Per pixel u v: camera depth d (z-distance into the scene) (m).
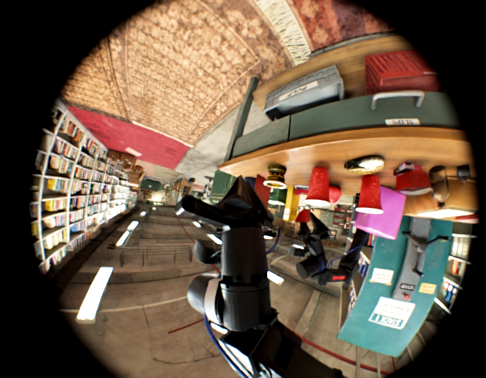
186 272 2.539
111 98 0.406
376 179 0.209
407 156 0.104
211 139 1.384
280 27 0.180
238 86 0.582
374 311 0.381
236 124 0.479
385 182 0.225
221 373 0.544
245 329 0.063
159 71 0.369
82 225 0.961
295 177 0.415
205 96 0.674
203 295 0.096
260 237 0.118
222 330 0.081
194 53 0.311
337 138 0.163
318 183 0.271
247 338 0.071
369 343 0.282
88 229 1.171
